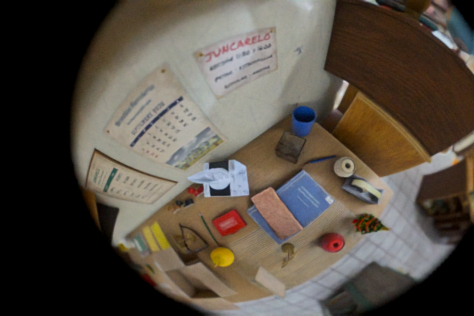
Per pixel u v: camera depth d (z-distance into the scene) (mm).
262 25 174
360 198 319
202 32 117
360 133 491
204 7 83
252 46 198
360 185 294
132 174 121
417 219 606
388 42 185
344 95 1002
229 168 302
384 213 848
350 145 600
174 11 56
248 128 400
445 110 125
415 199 815
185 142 236
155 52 81
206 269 109
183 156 254
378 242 626
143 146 139
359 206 308
